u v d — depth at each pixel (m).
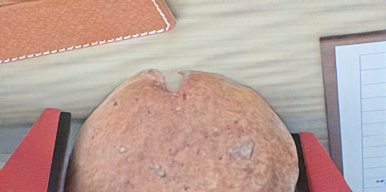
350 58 0.470
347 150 0.560
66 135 0.167
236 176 0.155
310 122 0.536
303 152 0.171
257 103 0.166
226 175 0.155
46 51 0.453
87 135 0.164
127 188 0.155
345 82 0.490
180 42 0.460
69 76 0.484
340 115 0.522
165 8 0.426
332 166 0.167
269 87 0.500
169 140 0.158
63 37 0.443
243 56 0.473
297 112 0.525
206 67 0.481
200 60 0.475
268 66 0.482
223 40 0.459
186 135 0.158
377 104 0.512
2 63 0.461
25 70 0.477
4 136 0.516
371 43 0.459
